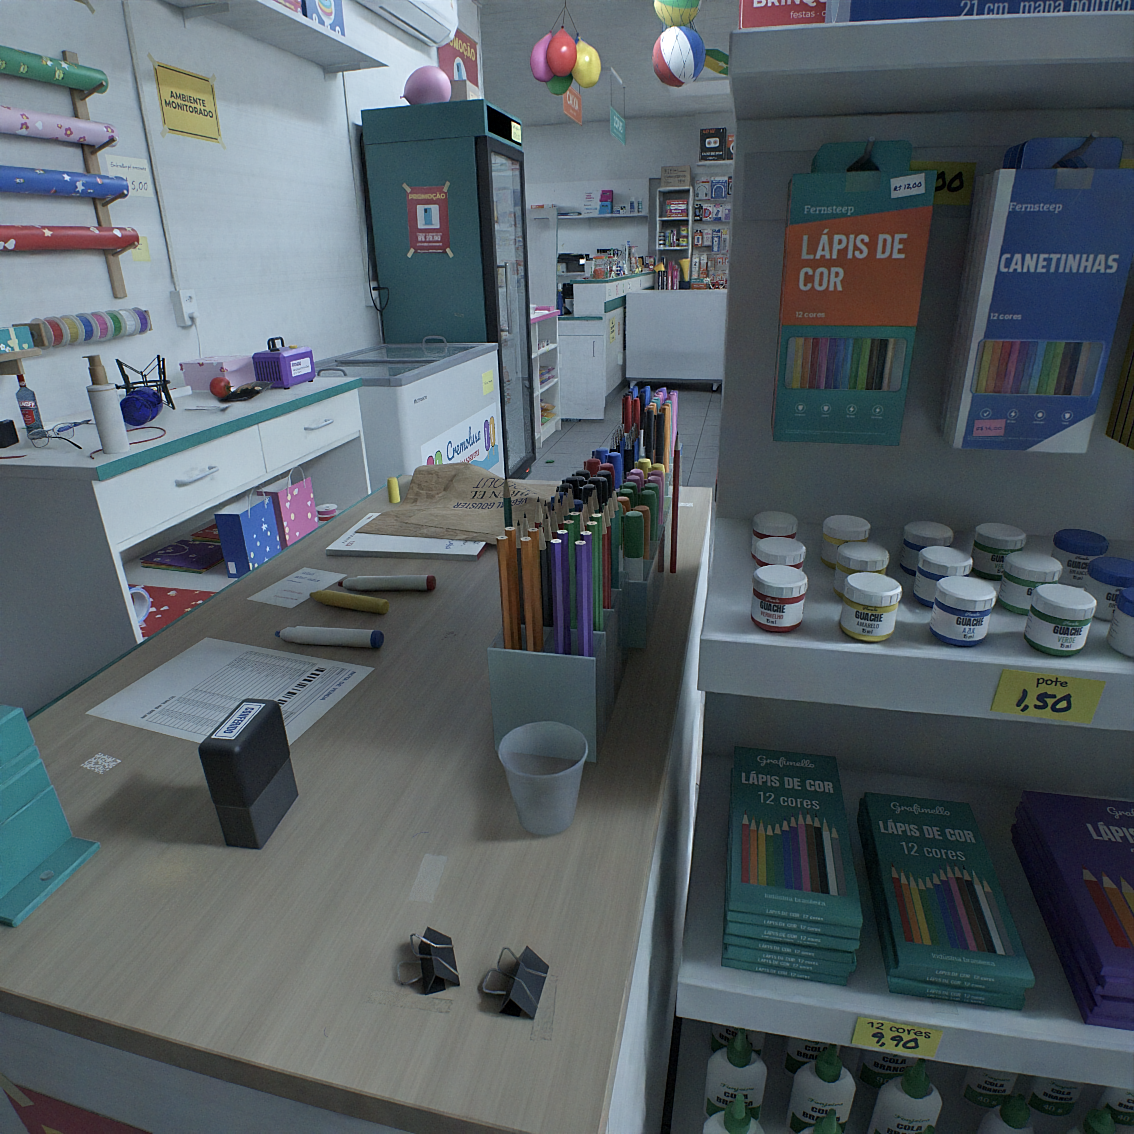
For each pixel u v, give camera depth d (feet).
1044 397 1.649
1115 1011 1.576
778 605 1.520
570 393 18.609
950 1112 2.286
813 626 1.577
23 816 1.470
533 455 14.360
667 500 3.034
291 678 2.241
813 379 1.764
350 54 9.674
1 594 5.453
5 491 5.037
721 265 30.442
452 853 1.562
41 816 1.512
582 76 14.383
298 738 1.956
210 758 1.480
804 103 1.640
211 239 8.329
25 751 1.474
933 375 1.951
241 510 7.121
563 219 31.578
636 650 2.352
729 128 28.463
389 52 11.988
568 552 1.779
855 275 1.636
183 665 2.327
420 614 2.629
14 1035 1.396
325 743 1.933
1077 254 1.518
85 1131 1.495
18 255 6.045
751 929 1.703
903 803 2.142
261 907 1.434
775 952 1.727
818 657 1.474
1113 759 2.249
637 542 2.224
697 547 3.157
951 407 1.765
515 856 1.551
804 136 1.806
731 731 2.529
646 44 19.000
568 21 16.951
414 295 11.880
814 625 1.581
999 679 1.404
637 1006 1.517
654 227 31.175
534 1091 1.097
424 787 1.763
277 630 2.540
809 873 1.763
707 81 22.796
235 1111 1.291
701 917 1.933
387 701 2.114
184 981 1.279
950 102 1.621
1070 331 1.581
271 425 6.699
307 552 3.221
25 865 1.478
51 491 4.935
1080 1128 1.999
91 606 5.268
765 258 1.936
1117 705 1.368
